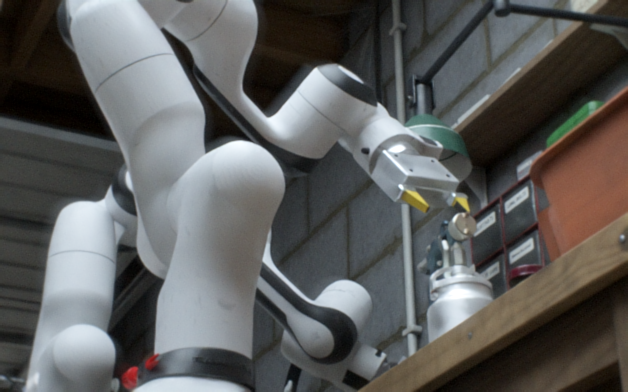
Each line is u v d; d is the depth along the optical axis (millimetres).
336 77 1942
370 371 2236
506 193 2336
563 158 1426
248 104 1908
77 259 2117
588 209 1381
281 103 3981
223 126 3899
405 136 1963
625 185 1332
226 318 1472
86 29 1589
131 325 4881
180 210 1521
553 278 1333
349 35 3625
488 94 2796
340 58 3573
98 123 4145
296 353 2267
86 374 1968
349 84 1944
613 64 2404
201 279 1482
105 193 3808
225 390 1421
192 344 1451
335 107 1940
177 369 1428
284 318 2169
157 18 1678
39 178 3725
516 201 2289
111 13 1586
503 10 2057
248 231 1495
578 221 1394
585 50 2358
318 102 1940
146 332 4693
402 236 3027
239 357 1458
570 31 2313
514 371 1428
